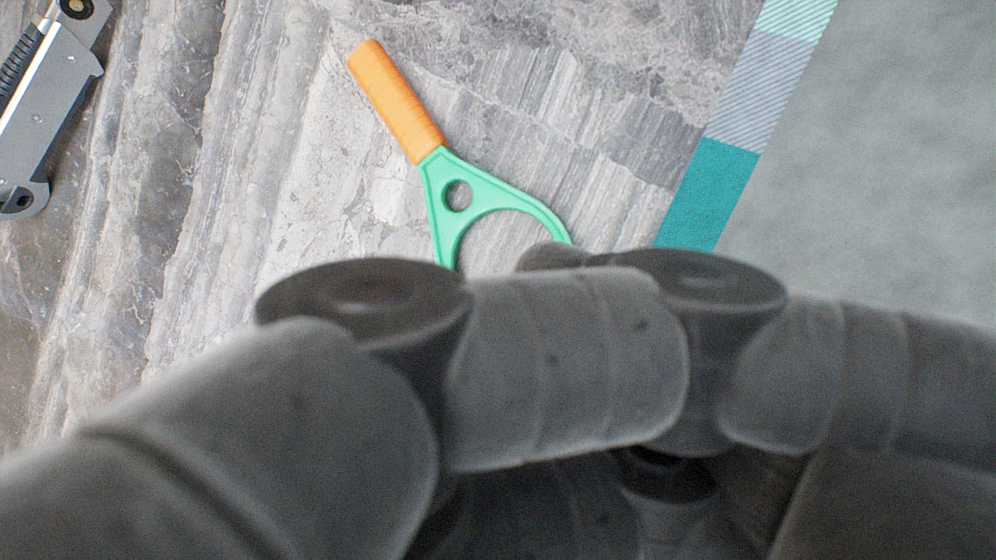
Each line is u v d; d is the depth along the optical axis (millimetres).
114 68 258
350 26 209
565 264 102
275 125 226
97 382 283
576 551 57
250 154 232
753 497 56
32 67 235
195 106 241
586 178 180
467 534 55
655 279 53
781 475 52
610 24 173
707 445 54
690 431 53
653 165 172
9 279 304
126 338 272
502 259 194
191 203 248
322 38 214
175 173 250
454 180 188
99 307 278
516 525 57
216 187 241
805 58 155
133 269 266
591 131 178
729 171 165
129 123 258
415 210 205
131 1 250
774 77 158
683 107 167
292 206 227
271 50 223
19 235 297
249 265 238
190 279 252
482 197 183
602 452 66
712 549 58
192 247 250
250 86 229
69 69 247
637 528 59
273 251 232
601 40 175
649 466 64
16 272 301
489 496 58
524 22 183
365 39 207
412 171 204
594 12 175
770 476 54
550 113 183
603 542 58
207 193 243
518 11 184
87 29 245
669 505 58
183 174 248
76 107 262
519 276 51
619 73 174
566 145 182
